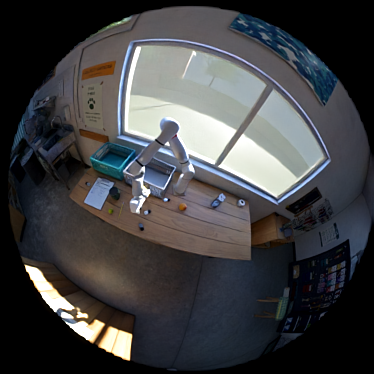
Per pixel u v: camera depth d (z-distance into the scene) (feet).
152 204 3.032
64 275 1.470
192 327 2.327
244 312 3.184
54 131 2.250
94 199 2.375
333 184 2.252
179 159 2.304
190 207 3.418
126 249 3.959
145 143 3.422
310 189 3.100
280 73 0.895
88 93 1.661
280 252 6.662
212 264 4.865
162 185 3.494
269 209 4.898
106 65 1.026
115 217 2.416
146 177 3.444
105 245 3.619
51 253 1.568
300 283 4.026
